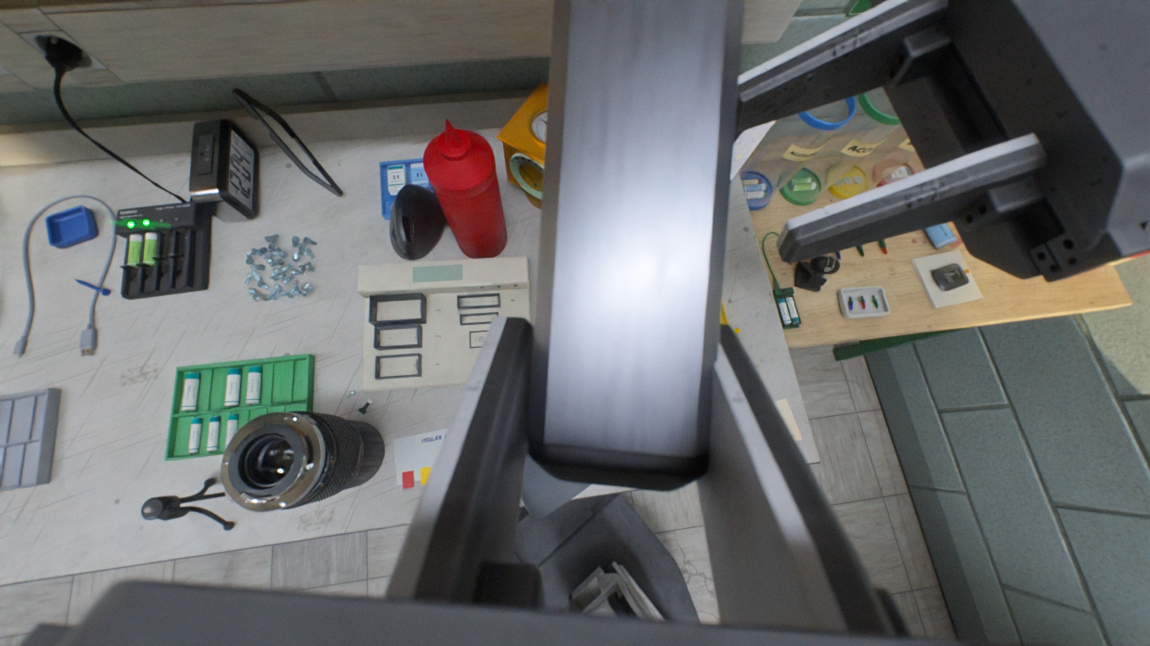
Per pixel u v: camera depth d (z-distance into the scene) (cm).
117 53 44.7
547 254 7.7
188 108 58.5
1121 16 9.5
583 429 7.5
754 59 63.3
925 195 11.2
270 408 54.0
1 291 56.8
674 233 7.2
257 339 56.7
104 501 50.6
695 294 7.2
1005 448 111.4
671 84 7.2
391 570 129.2
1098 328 90.4
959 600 129.3
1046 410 101.3
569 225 7.4
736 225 64.9
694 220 7.2
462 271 56.2
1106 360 89.7
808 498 5.2
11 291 56.8
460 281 55.8
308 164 64.2
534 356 7.9
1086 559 97.0
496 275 56.3
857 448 146.0
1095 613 96.9
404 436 54.2
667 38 7.2
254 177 61.7
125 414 53.3
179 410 53.1
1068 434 97.6
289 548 129.5
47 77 46.2
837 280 81.0
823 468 143.6
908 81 13.7
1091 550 95.9
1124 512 89.9
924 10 12.0
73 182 61.6
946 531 130.9
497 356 7.8
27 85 46.8
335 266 60.0
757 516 5.5
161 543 49.7
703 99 7.1
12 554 48.6
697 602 130.8
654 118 7.2
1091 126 9.4
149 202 61.3
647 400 7.4
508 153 54.4
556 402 7.5
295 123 61.2
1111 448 90.5
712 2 7.1
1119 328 87.2
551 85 7.7
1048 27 9.9
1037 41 10.0
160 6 41.1
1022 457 107.7
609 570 104.6
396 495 52.3
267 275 59.2
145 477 51.5
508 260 57.0
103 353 55.2
